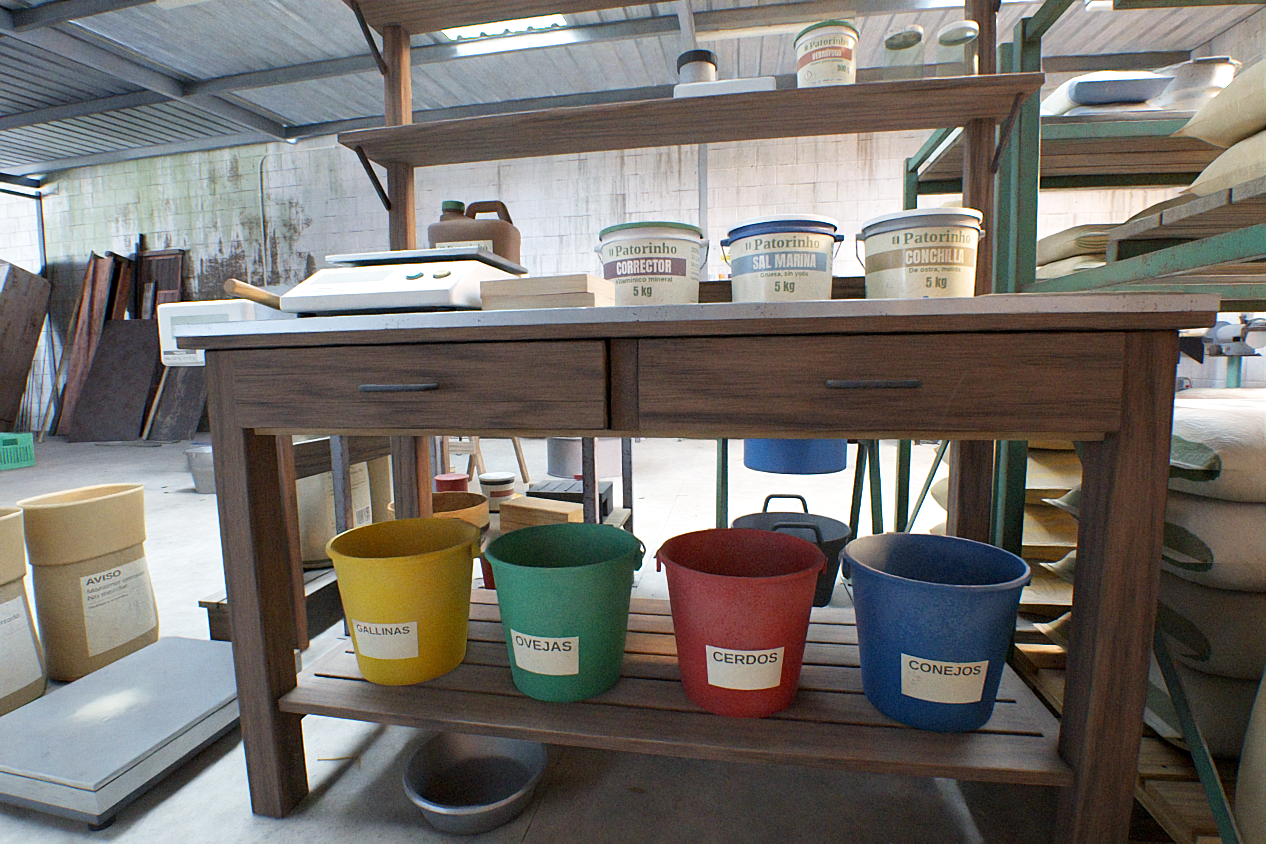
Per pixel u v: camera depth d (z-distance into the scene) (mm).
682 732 897
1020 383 710
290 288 1004
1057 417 706
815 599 1850
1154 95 1555
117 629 1501
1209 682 894
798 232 1066
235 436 933
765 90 1106
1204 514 880
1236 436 830
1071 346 695
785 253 1072
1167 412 699
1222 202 715
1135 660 734
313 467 1683
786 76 5728
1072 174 1901
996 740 853
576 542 1183
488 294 885
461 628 1102
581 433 853
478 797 1057
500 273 1009
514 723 925
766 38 4973
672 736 888
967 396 722
